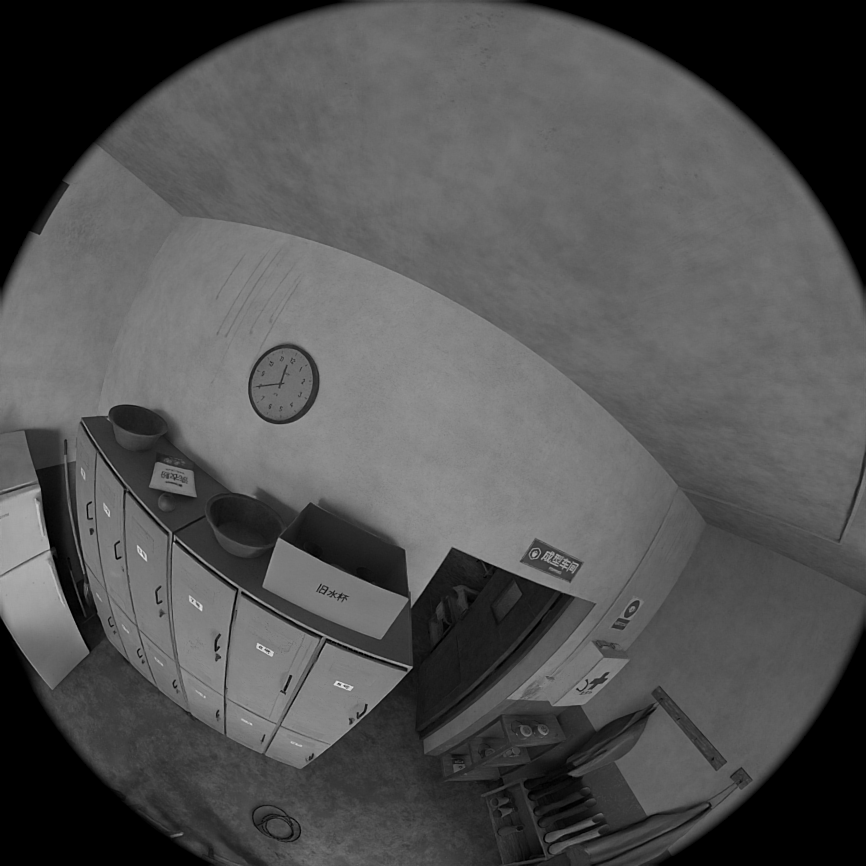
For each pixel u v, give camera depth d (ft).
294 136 0.793
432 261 2.313
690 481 3.173
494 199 1.186
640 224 0.759
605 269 1.269
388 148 0.944
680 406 1.970
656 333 1.455
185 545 1.744
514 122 0.527
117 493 1.525
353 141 0.892
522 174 0.881
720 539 3.486
